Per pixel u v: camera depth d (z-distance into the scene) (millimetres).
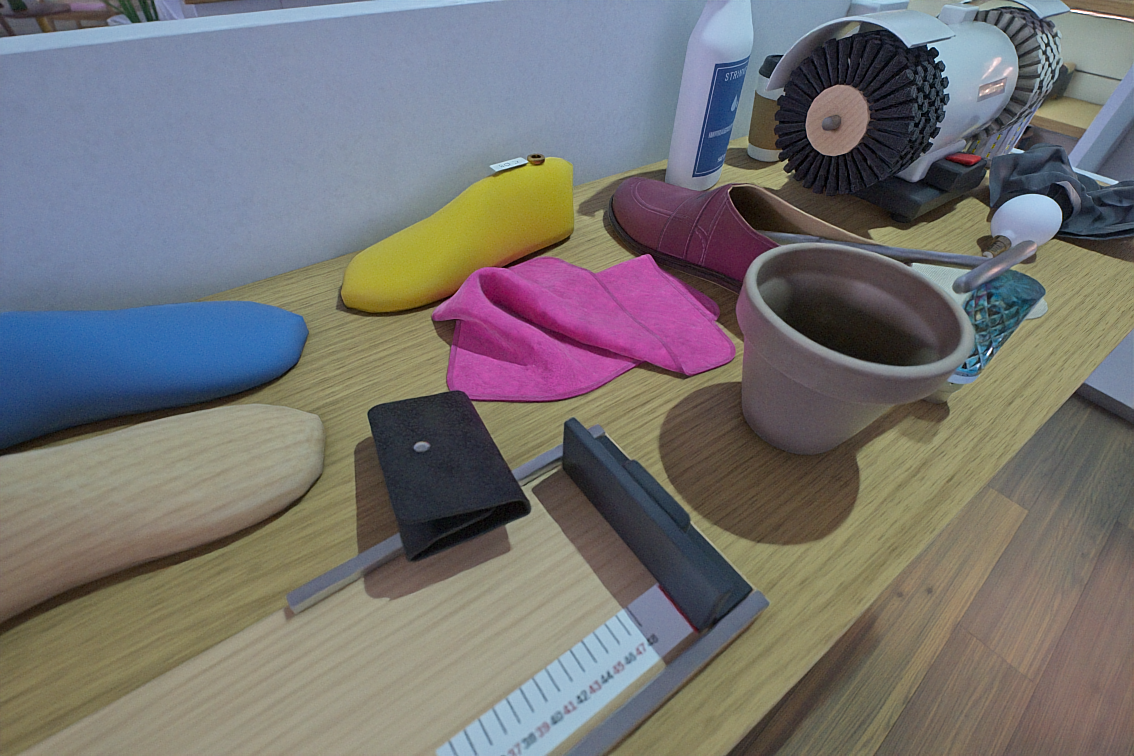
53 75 300
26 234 335
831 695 1038
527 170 435
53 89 304
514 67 460
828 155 488
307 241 445
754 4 576
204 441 275
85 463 244
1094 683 1061
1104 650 1108
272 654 227
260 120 374
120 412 321
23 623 241
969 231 530
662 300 425
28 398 296
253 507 269
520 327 363
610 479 250
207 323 346
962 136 522
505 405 345
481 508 239
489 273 388
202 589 254
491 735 208
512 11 430
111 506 240
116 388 312
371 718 211
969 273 277
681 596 238
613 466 250
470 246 418
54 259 351
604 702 217
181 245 391
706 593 217
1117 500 1380
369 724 210
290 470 281
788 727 998
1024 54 532
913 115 419
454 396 324
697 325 403
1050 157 555
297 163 405
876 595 260
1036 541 1289
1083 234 511
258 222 414
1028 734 995
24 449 311
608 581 254
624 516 254
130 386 314
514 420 336
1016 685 1057
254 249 424
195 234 393
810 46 480
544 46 465
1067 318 428
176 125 347
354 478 302
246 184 393
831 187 497
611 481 250
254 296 424
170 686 217
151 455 259
